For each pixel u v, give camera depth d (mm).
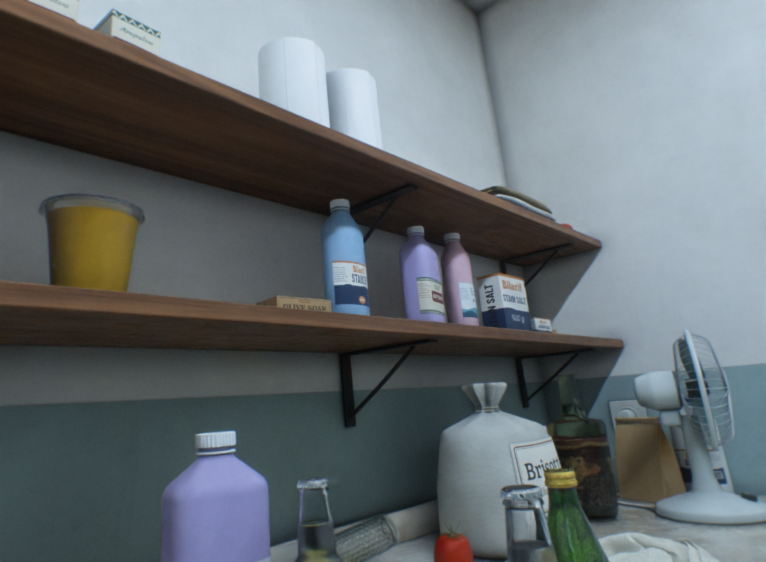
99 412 660
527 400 1375
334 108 924
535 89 1631
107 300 472
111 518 639
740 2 1279
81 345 649
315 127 728
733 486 1153
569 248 1403
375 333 732
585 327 1422
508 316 1137
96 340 618
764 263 1173
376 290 1089
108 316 484
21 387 610
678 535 865
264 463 803
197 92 612
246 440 792
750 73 1243
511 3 1738
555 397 1450
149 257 760
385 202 989
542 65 1626
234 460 526
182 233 807
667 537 858
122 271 556
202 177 831
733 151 1244
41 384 624
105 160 751
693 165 1298
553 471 498
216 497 491
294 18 1128
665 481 1112
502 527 799
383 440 991
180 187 826
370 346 893
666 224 1321
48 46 521
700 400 1014
